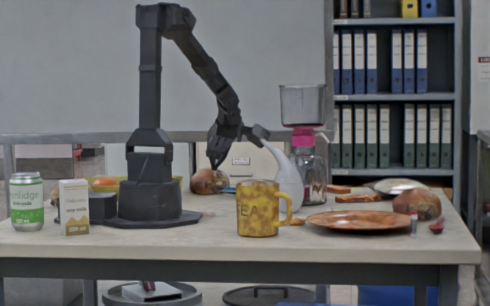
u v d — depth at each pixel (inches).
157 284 130.25
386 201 83.73
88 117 113.38
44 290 123.55
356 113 197.13
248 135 86.99
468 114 188.68
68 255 69.10
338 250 64.25
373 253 63.69
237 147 191.81
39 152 349.48
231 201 86.69
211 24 107.89
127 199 75.74
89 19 111.25
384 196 86.75
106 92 112.31
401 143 205.67
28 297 124.42
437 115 192.97
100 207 76.68
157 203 74.91
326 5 104.28
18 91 114.95
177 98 110.37
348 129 198.08
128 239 69.82
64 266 71.10
